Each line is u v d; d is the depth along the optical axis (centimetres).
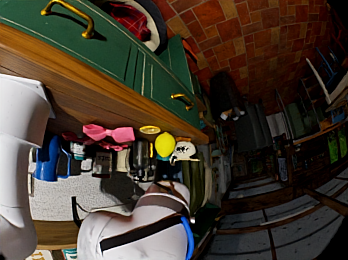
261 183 329.4
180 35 84.6
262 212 174.9
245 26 67.6
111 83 16.1
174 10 64.9
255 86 146.4
